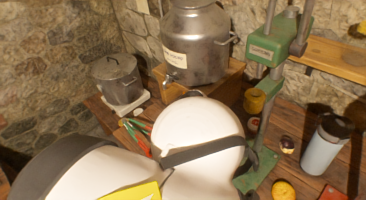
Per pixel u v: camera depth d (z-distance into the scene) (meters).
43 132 1.820
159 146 0.207
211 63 0.788
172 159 0.176
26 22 1.402
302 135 0.895
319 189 0.738
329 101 0.900
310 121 0.941
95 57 1.845
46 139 1.866
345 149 0.834
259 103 0.543
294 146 0.834
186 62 0.779
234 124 0.210
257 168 0.772
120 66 1.473
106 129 2.029
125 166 0.163
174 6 0.716
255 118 0.920
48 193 0.145
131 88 1.532
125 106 1.611
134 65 1.496
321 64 0.673
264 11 0.883
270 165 0.800
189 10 0.703
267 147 0.870
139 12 1.530
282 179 0.773
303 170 0.773
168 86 1.030
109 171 0.156
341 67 0.649
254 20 0.941
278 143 0.878
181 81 0.854
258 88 0.571
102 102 1.777
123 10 1.670
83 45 1.727
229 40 0.720
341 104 0.871
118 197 0.139
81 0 1.573
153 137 0.216
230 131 0.202
